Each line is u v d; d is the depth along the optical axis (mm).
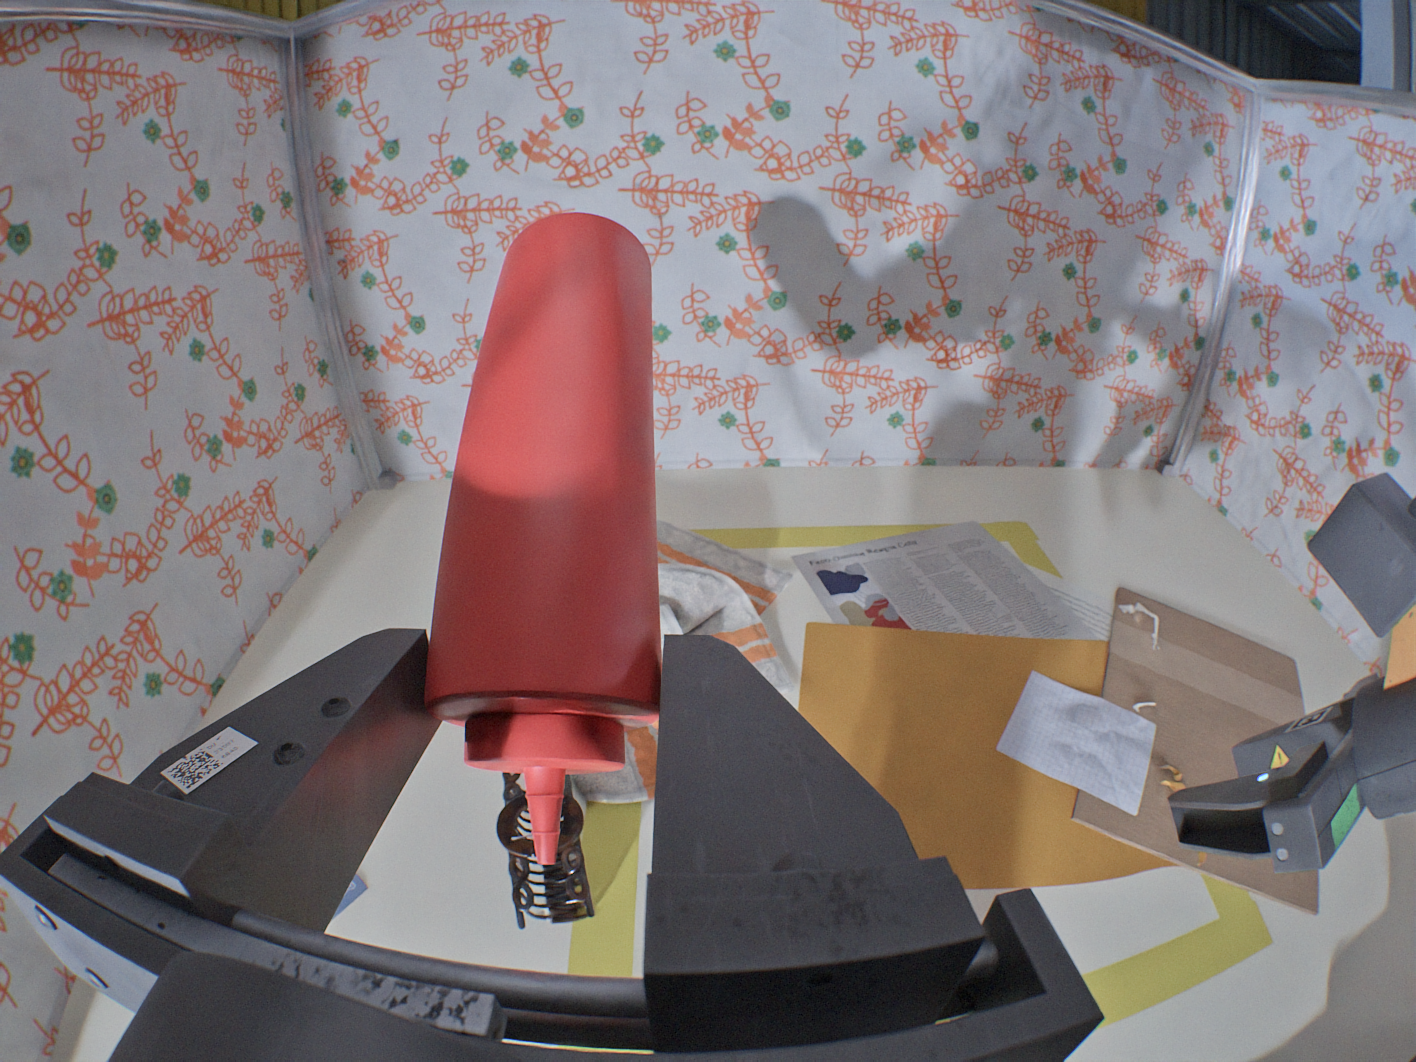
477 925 254
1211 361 565
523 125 449
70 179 178
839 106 448
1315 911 186
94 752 229
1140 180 462
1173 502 608
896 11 387
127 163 224
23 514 189
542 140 459
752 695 102
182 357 332
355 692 95
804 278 550
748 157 479
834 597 481
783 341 589
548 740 106
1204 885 234
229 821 52
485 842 298
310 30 341
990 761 337
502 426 129
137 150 229
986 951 52
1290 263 406
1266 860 229
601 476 128
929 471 666
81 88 154
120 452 275
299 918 61
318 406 540
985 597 473
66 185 176
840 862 64
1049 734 348
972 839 293
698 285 552
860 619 458
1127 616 435
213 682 368
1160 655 394
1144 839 267
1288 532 467
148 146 239
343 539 564
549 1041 51
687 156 477
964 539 546
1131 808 287
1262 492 509
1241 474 544
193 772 65
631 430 143
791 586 495
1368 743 110
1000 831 294
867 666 414
